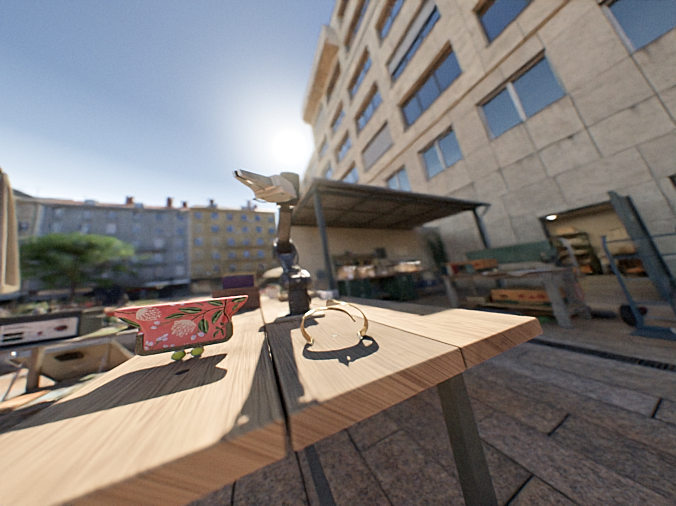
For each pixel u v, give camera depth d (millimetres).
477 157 5225
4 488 106
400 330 327
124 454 121
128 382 225
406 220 4774
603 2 3329
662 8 2910
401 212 4250
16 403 1050
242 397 172
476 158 5249
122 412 167
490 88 4844
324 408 155
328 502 443
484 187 5119
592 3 3380
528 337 299
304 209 3573
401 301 4160
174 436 133
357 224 4998
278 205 642
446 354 223
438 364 214
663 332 1469
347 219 4475
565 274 1926
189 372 237
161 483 110
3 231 1444
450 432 390
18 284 1509
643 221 3081
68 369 1549
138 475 108
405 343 265
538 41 4017
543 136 4044
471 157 5364
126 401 184
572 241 6393
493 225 4988
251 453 130
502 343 269
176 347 284
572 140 3691
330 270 2351
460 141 5606
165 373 240
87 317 1260
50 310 1256
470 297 2619
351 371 201
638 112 3056
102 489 102
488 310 2394
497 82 4704
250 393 177
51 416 171
